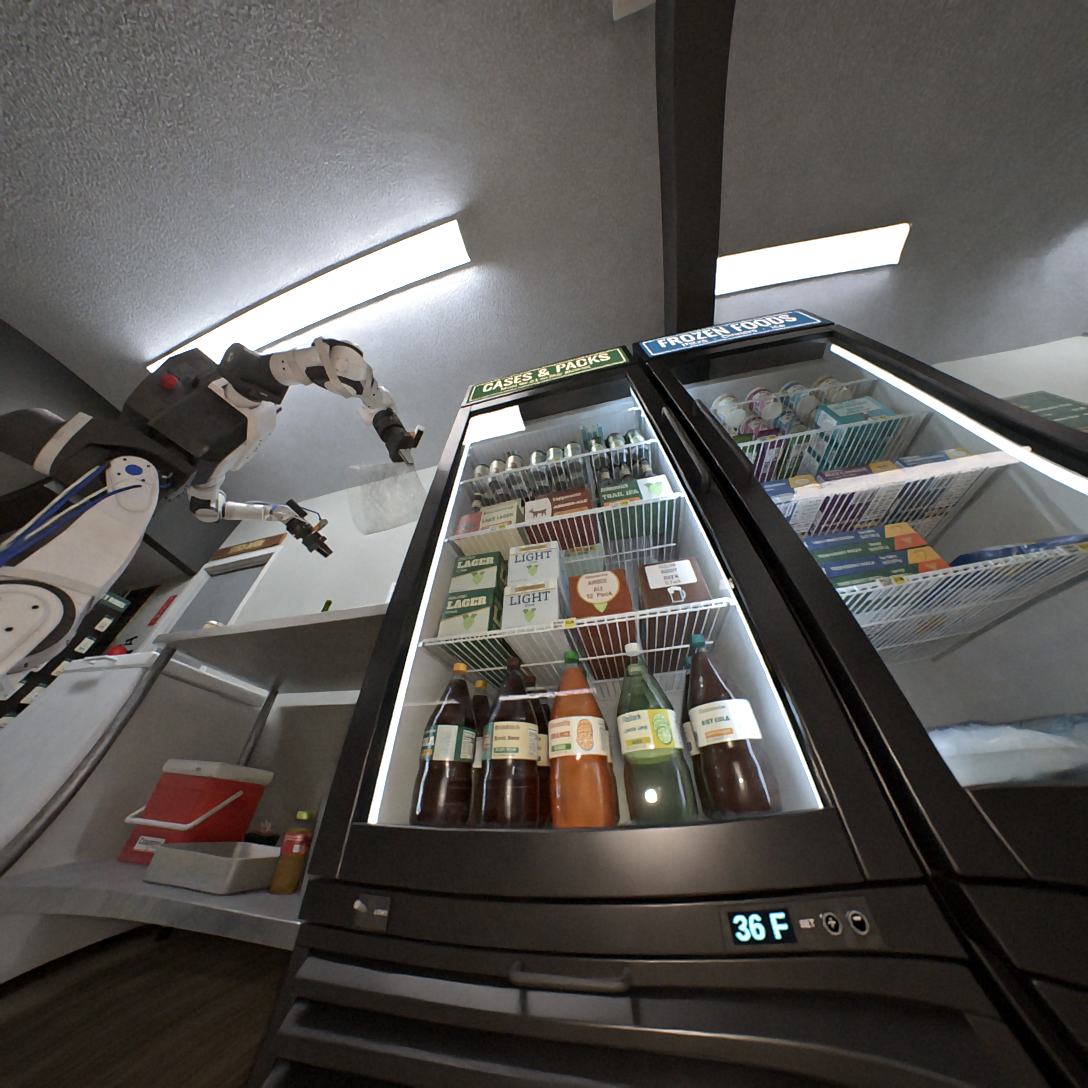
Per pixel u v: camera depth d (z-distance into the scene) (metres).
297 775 1.257
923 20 1.061
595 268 1.716
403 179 1.399
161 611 2.380
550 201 1.489
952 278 1.640
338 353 0.774
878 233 1.476
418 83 1.155
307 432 2.441
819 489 0.731
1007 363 1.845
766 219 1.513
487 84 1.166
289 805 1.179
